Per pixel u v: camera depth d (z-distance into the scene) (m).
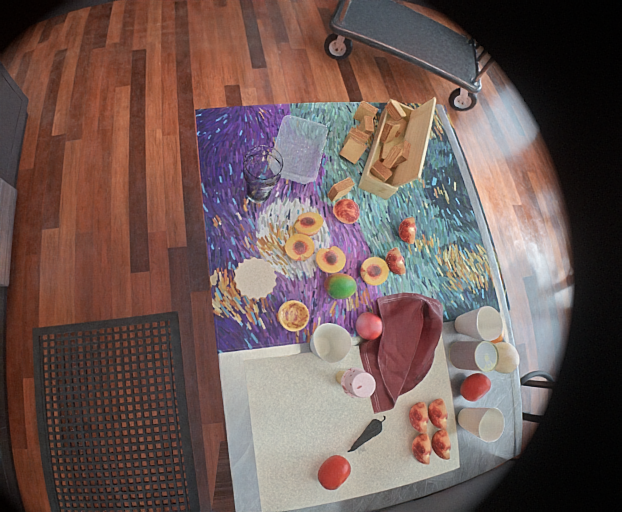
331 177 0.790
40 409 1.341
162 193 1.625
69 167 1.642
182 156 1.680
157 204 1.609
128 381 1.403
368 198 0.781
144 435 1.342
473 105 1.742
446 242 0.763
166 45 1.877
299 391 0.664
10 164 1.459
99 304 1.478
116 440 1.339
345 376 0.595
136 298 1.493
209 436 1.364
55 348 1.410
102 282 1.504
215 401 1.400
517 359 0.618
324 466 0.584
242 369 0.674
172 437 1.355
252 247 0.738
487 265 0.754
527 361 1.493
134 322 1.456
